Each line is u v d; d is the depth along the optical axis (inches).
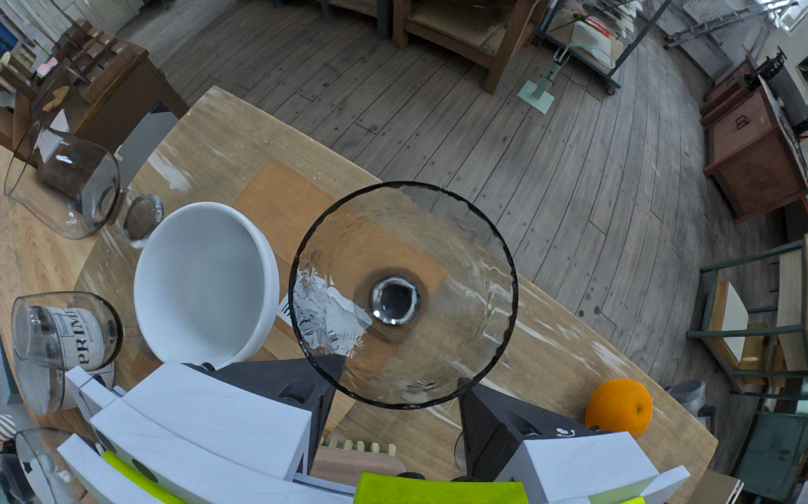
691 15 48.82
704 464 6.38
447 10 48.11
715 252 45.36
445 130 51.47
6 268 8.46
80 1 42.18
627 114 54.59
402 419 8.48
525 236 46.56
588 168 50.01
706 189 50.06
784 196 23.93
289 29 60.24
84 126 19.90
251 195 10.20
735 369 31.33
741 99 34.38
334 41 58.23
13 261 9.54
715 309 35.80
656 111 55.96
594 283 44.39
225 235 8.72
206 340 8.09
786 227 45.43
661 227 47.05
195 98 55.17
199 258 8.89
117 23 67.44
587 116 53.55
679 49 70.19
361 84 54.37
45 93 22.26
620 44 56.09
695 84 63.42
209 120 11.34
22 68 20.91
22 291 9.27
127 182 25.35
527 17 33.33
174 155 10.94
